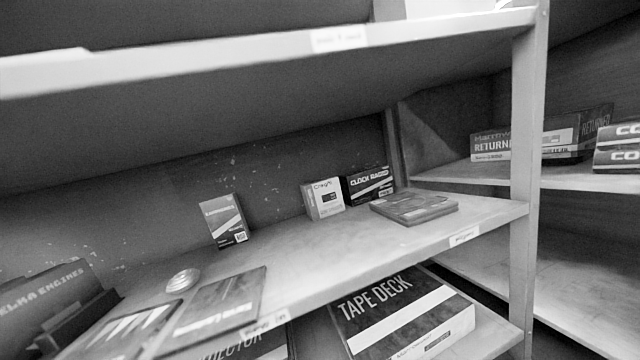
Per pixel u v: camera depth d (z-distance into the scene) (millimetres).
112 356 216
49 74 144
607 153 310
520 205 325
